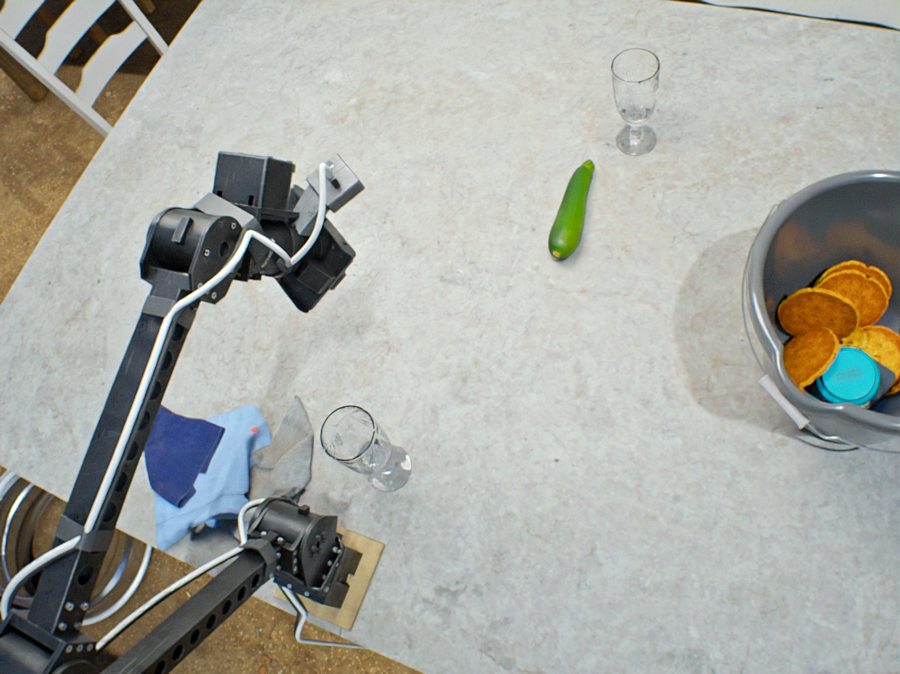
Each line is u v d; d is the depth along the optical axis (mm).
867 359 904
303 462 1096
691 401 1021
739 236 1122
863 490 910
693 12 1361
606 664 889
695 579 912
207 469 1135
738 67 1275
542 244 1196
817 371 908
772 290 943
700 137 1224
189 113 1557
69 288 1401
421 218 1277
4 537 1989
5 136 3122
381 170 1349
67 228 1484
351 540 1029
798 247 928
